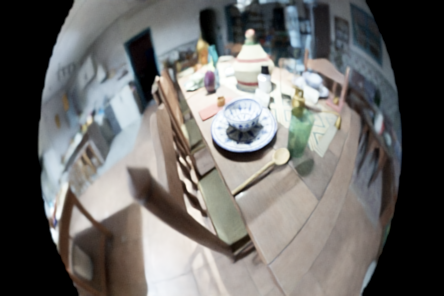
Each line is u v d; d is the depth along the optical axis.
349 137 0.249
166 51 3.003
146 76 6.132
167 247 0.800
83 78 1.421
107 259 0.582
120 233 0.857
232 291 0.534
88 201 1.178
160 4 2.140
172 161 0.229
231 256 0.418
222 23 3.410
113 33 1.729
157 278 0.603
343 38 1.147
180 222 0.135
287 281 0.116
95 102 2.236
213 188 0.621
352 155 0.204
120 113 2.660
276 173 0.266
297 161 0.270
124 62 2.422
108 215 1.009
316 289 0.309
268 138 0.319
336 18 1.014
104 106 2.234
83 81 1.460
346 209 0.549
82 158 1.431
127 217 1.006
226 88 0.693
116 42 1.949
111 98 2.423
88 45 1.139
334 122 0.321
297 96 0.361
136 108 2.893
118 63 2.307
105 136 2.573
